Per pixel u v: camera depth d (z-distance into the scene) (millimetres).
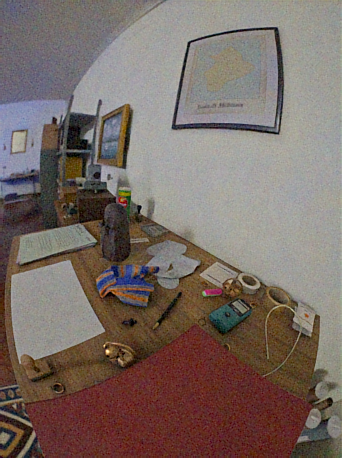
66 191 1155
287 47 185
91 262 467
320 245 362
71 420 66
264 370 224
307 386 155
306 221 386
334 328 315
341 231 305
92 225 713
